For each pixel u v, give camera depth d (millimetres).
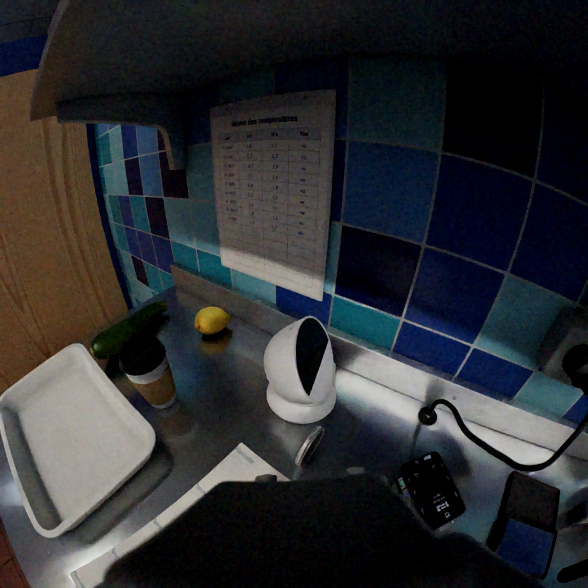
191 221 498
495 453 165
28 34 467
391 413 324
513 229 189
